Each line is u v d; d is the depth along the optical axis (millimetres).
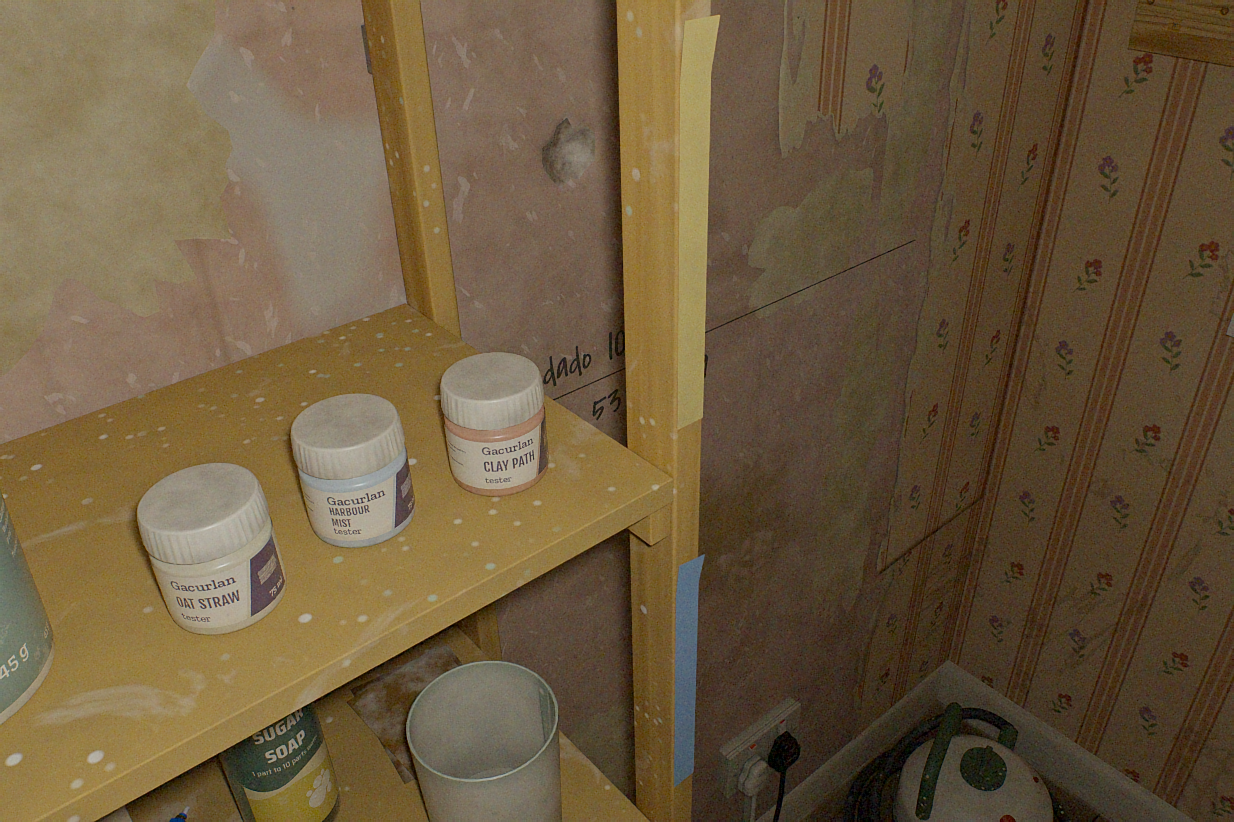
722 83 830
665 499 518
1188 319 1218
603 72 745
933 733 1751
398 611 437
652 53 412
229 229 606
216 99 570
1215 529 1289
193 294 608
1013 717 1684
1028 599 1580
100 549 478
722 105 841
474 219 723
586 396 877
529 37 690
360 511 460
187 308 609
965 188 1152
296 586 452
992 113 1125
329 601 443
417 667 829
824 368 1113
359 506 458
